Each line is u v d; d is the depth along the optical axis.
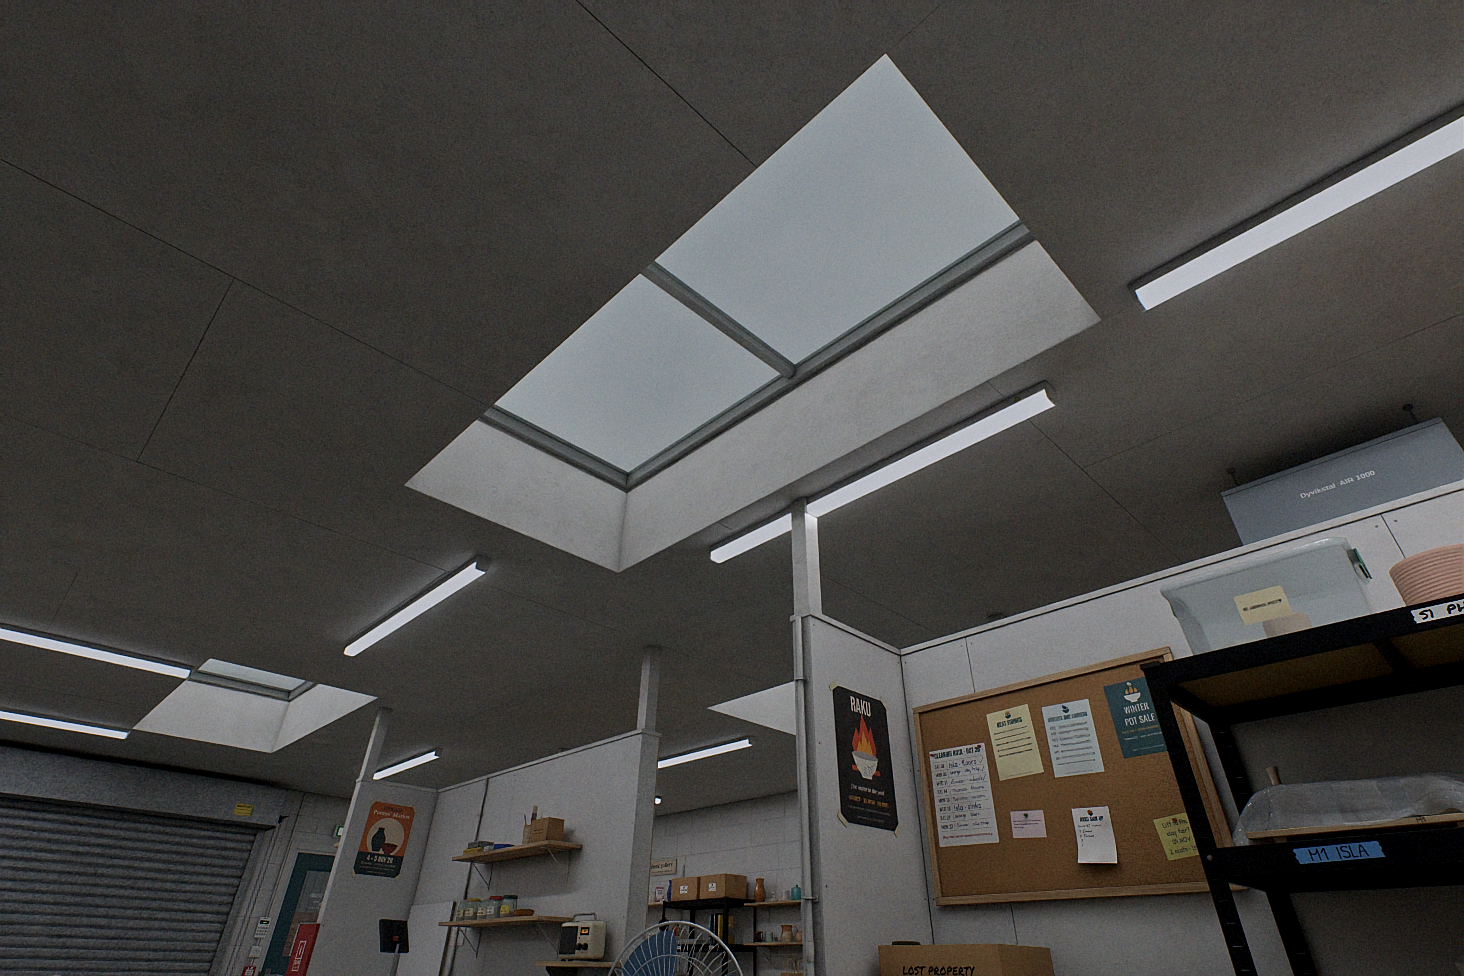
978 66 1.464
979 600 3.519
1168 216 1.744
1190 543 3.034
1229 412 2.337
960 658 2.621
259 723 6.247
